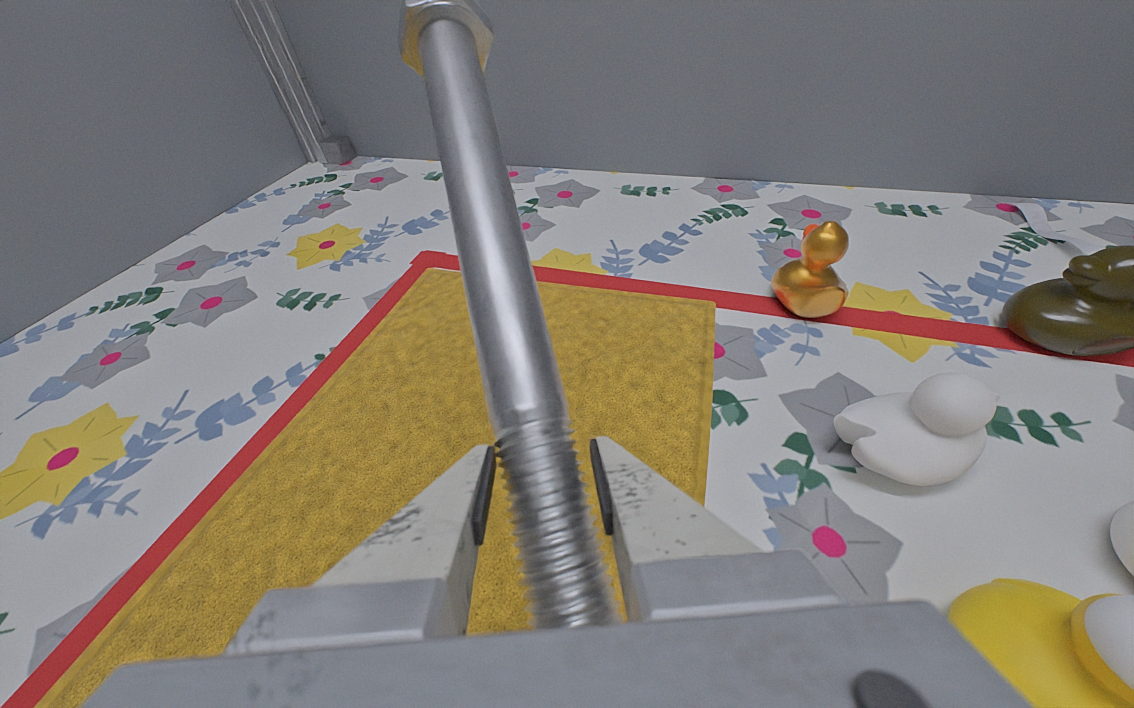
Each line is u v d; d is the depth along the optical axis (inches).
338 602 2.53
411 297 17.57
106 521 11.60
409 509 3.64
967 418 9.29
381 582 2.65
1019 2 15.97
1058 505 10.24
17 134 16.96
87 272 19.66
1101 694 6.54
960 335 14.29
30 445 13.63
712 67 20.21
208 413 14.09
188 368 15.69
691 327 15.21
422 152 28.20
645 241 19.70
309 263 20.30
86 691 8.77
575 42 21.15
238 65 24.33
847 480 11.03
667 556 2.89
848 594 9.23
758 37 18.93
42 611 10.08
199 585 10.10
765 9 18.21
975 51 17.23
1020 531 9.89
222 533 10.97
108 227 20.10
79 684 8.87
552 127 24.48
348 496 11.47
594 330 15.44
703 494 10.85
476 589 9.64
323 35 24.63
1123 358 13.17
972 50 17.24
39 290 18.28
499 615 9.25
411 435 12.73
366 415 13.38
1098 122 17.63
